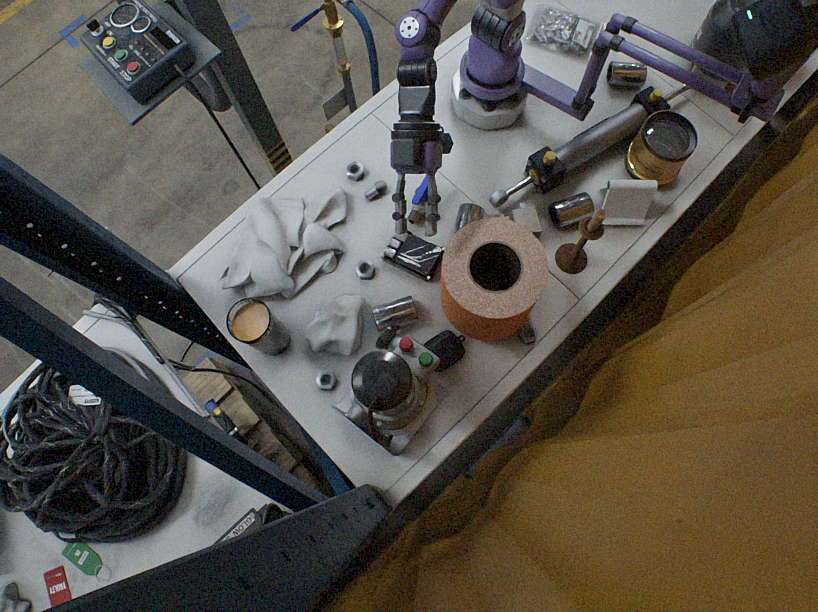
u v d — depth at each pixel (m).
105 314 0.874
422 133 0.686
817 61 1.042
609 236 0.959
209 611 0.202
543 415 1.465
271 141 1.595
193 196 2.068
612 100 1.033
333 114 1.721
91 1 2.385
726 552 0.200
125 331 0.874
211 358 1.771
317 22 2.266
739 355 0.486
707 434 0.307
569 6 1.100
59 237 0.719
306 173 1.018
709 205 1.963
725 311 0.542
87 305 1.972
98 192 2.098
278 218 0.992
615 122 0.959
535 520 0.565
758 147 2.019
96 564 0.776
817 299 0.385
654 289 1.634
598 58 0.781
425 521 1.384
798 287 0.415
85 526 0.761
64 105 2.227
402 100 0.698
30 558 0.783
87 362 0.402
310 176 1.016
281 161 1.709
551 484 0.555
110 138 2.165
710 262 0.931
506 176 0.998
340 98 1.682
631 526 0.305
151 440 0.793
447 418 0.890
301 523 0.401
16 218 0.637
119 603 0.162
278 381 0.918
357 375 0.677
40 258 0.648
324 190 1.007
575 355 1.841
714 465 0.265
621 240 0.956
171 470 0.773
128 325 0.859
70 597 0.764
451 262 0.797
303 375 0.919
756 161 1.913
